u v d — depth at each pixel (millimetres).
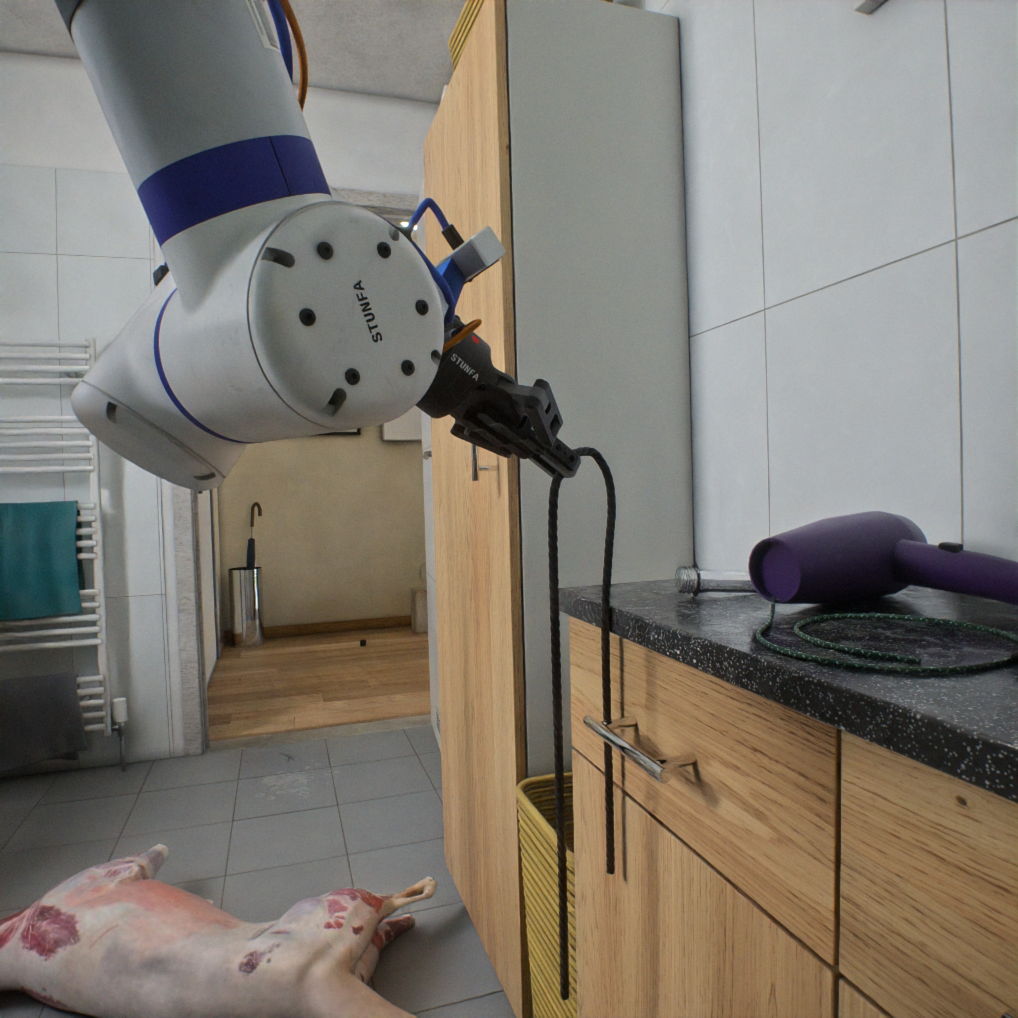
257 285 272
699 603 658
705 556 1137
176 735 2465
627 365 1121
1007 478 651
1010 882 300
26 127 2283
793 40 894
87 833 1904
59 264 2320
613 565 1119
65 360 2332
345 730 2702
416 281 320
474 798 1321
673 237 1145
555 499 596
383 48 2356
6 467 2203
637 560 1133
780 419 954
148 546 2424
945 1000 331
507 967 1152
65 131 2320
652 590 744
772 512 977
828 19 834
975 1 653
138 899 1290
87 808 2060
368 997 1165
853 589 601
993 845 308
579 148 1090
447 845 1569
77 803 2094
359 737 2634
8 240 2270
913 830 350
